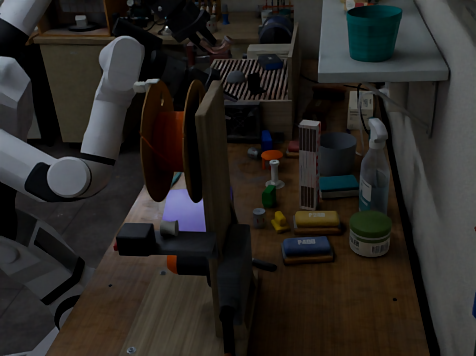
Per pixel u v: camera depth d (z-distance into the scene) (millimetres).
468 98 873
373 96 2071
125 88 1114
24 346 2347
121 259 1293
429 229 1157
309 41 2501
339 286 1173
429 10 1234
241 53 3413
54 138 4113
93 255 2851
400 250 1268
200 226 1371
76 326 1116
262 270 1229
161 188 955
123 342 1070
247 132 1807
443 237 1026
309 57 2534
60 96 3714
